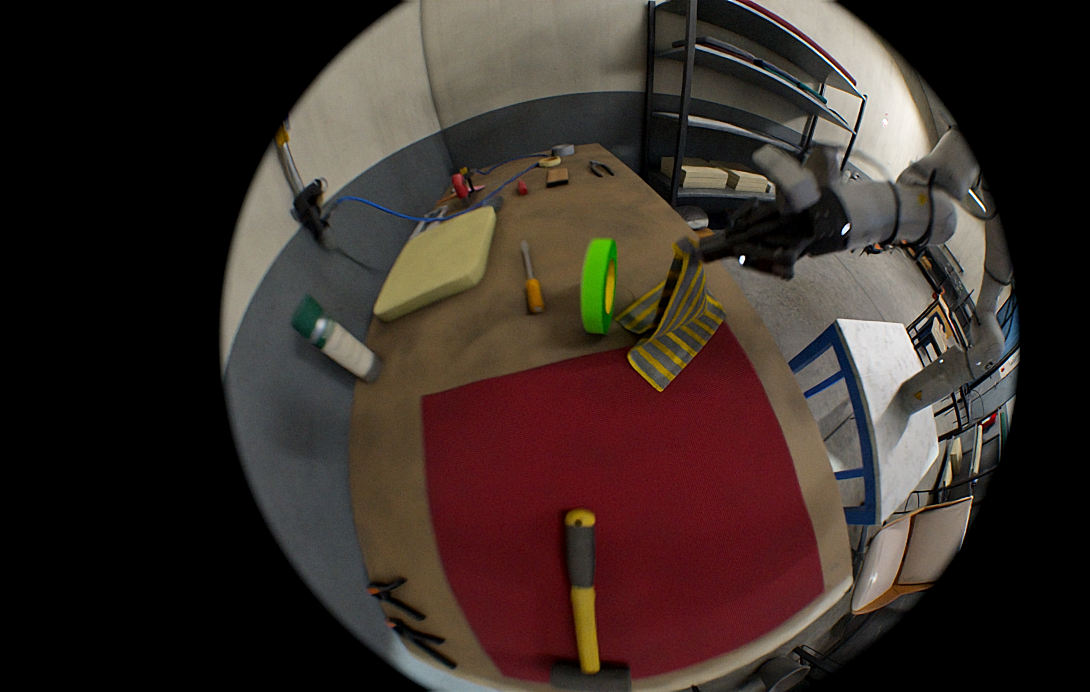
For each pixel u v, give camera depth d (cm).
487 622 10.6
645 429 27.8
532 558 18.4
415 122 45.6
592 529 19.4
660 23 42.4
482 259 42.9
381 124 25.5
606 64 69.2
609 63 68.8
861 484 73.2
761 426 27.1
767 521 19.9
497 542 19.0
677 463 25.4
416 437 25.4
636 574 17.7
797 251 16.5
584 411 29.1
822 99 53.6
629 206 57.0
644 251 46.0
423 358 32.9
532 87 72.4
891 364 29.1
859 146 106.1
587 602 13.6
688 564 18.1
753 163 146.4
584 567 16.3
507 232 52.0
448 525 19.0
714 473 24.4
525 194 65.2
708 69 73.4
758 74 52.5
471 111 70.8
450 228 49.8
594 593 15.0
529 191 66.4
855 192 10.9
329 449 16.9
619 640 11.3
